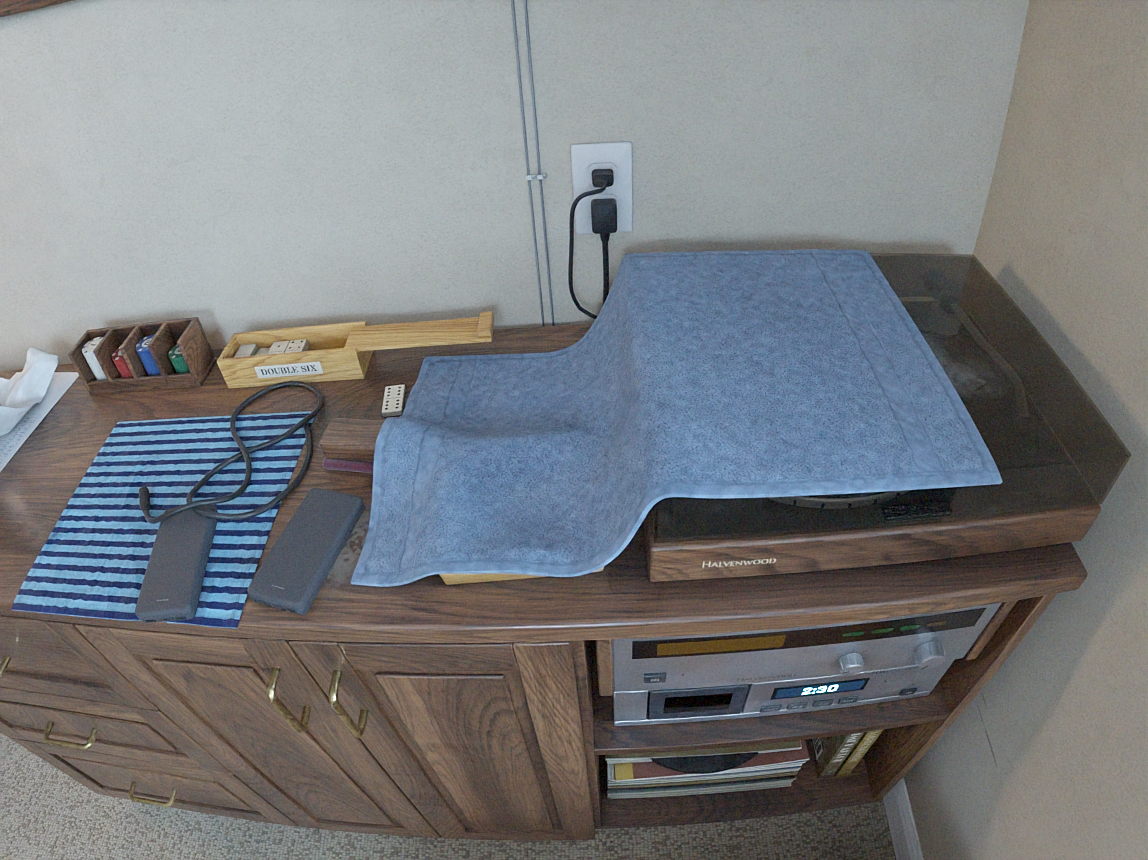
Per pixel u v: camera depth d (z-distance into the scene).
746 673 0.709
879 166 0.760
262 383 0.830
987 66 0.666
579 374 0.779
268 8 0.628
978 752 0.812
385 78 0.692
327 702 0.672
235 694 0.678
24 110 0.668
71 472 0.728
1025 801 0.682
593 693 0.863
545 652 0.590
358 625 0.568
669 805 1.062
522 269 0.858
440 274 0.860
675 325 0.643
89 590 0.593
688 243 0.835
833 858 1.035
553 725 0.699
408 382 0.820
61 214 0.769
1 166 0.713
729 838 1.087
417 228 0.816
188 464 0.729
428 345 0.809
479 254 0.842
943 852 0.873
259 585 0.582
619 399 0.668
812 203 0.796
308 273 0.853
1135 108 0.488
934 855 0.900
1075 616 0.627
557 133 0.741
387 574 0.599
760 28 0.658
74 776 0.997
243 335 0.846
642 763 1.016
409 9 0.642
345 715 0.620
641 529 0.634
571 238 0.779
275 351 0.836
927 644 0.681
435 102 0.713
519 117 0.728
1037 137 0.649
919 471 0.488
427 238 0.826
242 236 0.813
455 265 0.852
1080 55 0.547
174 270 0.840
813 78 0.693
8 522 0.667
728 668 0.699
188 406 0.811
